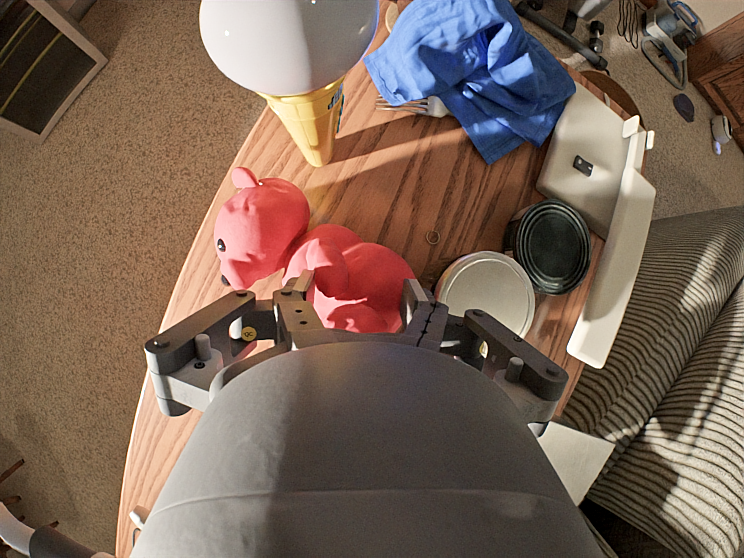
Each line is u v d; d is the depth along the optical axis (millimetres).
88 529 917
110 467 934
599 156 272
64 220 900
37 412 894
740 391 224
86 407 923
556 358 295
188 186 946
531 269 258
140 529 222
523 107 265
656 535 221
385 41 254
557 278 261
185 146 940
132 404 942
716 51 852
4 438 864
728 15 675
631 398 350
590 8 810
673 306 383
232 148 954
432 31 217
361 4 83
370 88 274
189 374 86
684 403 300
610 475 353
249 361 87
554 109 277
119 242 928
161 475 265
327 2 75
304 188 272
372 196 276
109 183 916
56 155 883
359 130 274
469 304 206
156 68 915
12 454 869
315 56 89
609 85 779
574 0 831
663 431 303
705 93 1103
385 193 277
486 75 271
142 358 944
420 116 278
